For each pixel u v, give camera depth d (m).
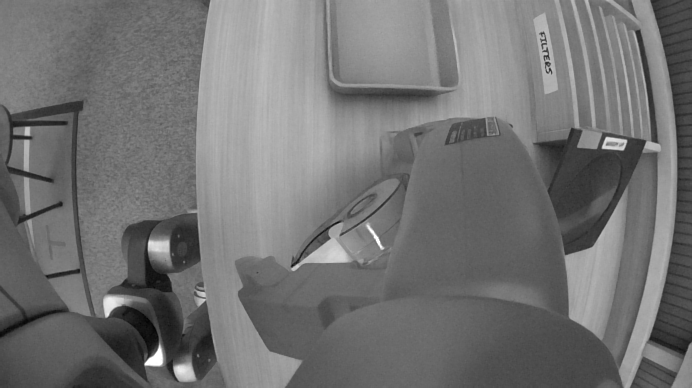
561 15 0.204
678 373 0.165
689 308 0.195
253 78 0.216
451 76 0.220
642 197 0.287
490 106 0.256
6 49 0.750
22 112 0.823
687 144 0.220
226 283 0.219
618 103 0.225
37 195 0.868
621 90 0.237
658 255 0.242
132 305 0.322
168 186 1.017
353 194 0.235
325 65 0.226
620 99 0.241
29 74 0.817
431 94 0.230
